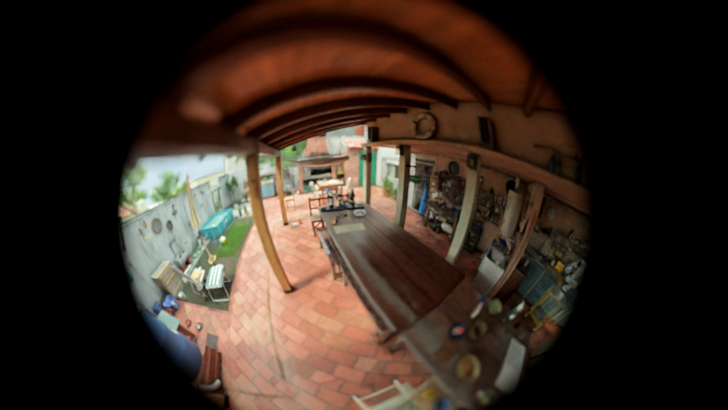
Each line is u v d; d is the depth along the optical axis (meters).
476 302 0.764
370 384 0.489
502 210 1.811
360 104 1.333
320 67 0.401
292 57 0.210
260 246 2.957
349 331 1.344
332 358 0.891
